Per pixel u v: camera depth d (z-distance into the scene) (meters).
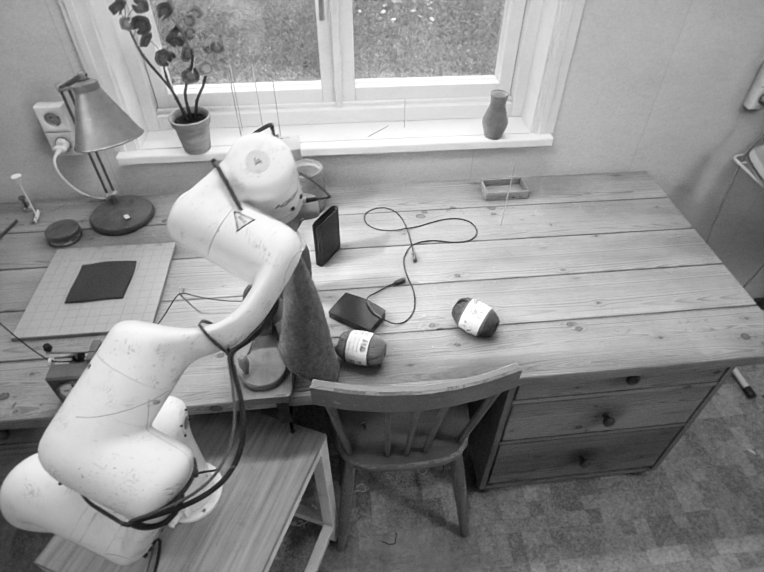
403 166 1.608
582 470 1.631
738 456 1.799
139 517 0.504
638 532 1.612
